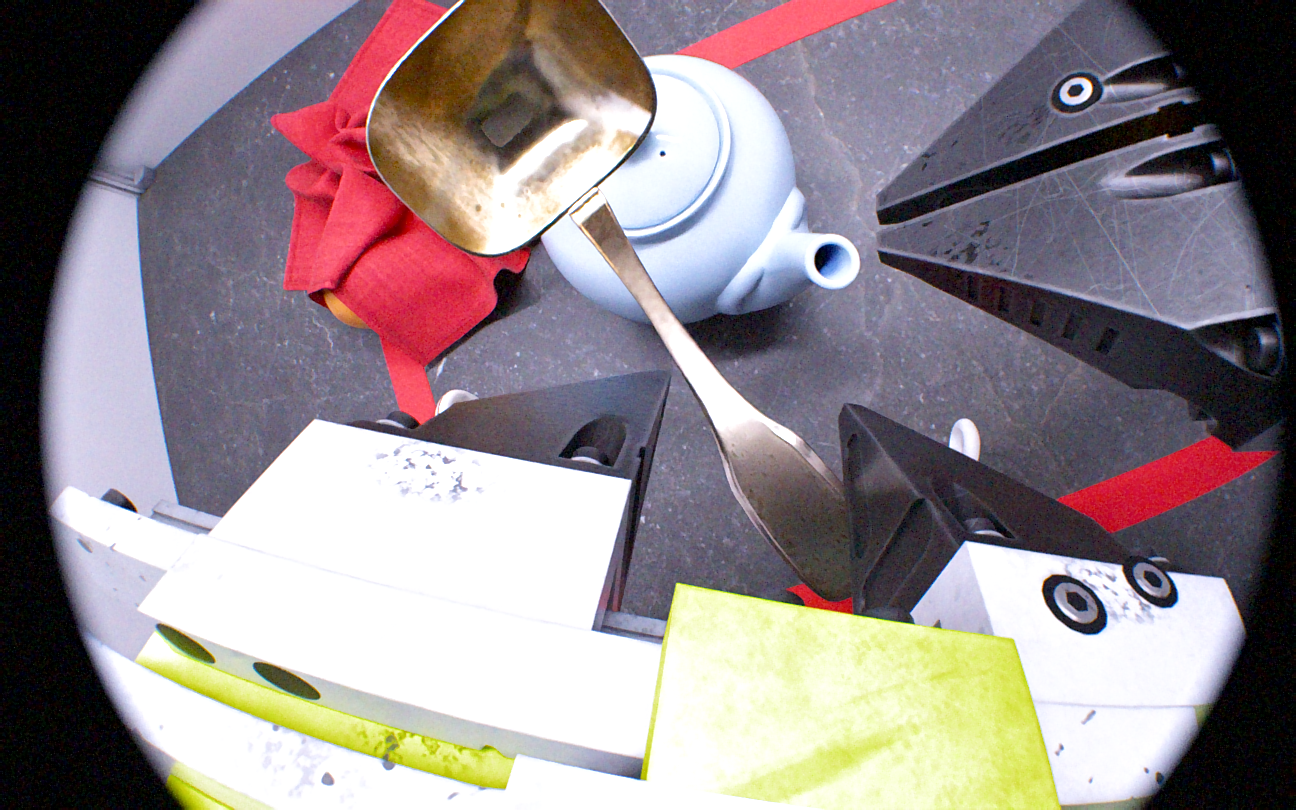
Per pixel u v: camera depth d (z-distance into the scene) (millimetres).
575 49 138
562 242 279
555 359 390
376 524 56
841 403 343
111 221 482
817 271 234
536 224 157
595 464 71
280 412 451
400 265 366
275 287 456
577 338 386
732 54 364
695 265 263
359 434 66
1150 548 71
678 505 366
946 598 65
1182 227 64
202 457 475
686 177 243
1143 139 75
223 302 473
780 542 119
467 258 378
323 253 358
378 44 437
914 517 81
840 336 344
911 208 104
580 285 292
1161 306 65
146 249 510
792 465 114
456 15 121
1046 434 314
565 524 59
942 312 330
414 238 383
